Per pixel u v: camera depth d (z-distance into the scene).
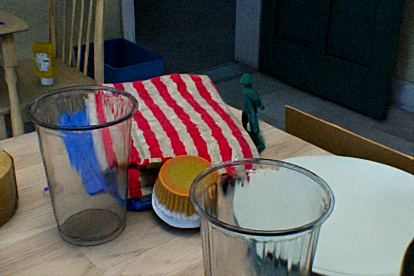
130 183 0.608
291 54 3.400
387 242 0.542
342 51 3.114
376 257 0.522
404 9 3.054
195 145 0.638
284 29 3.400
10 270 0.526
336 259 0.517
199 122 0.677
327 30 3.151
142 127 0.663
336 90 3.203
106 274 0.521
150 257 0.542
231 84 3.484
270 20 3.465
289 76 3.457
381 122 3.035
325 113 3.127
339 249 0.531
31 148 0.728
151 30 4.428
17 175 0.671
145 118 0.685
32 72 2.299
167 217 0.566
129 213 0.605
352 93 3.123
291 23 3.345
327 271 0.487
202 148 0.635
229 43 4.174
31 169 0.683
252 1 3.601
